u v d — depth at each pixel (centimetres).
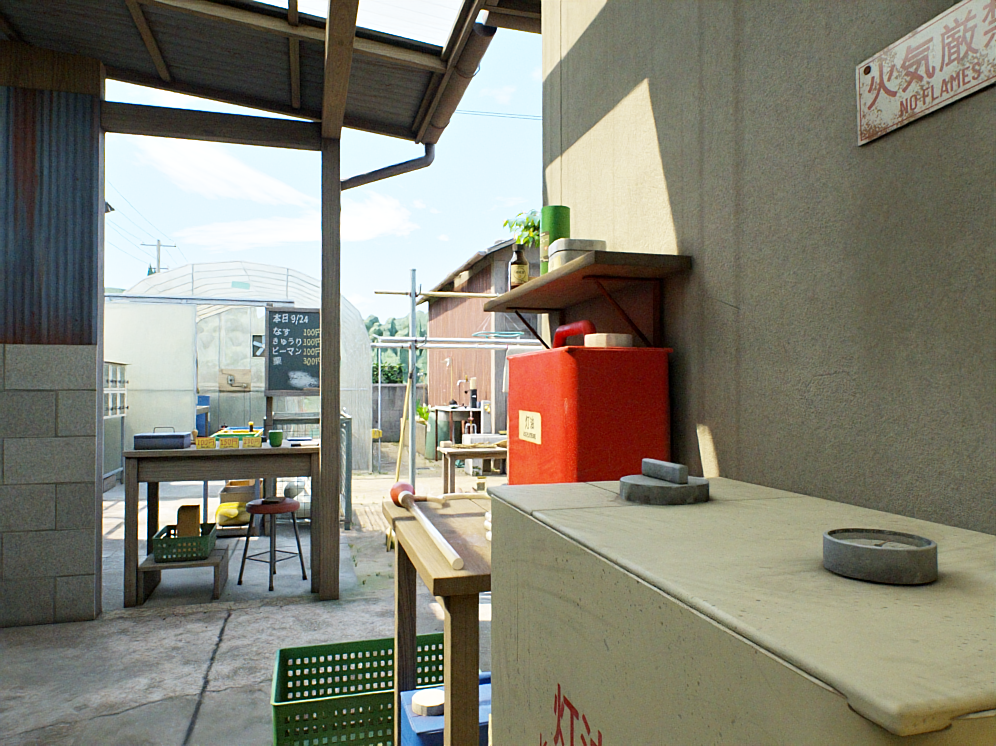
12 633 280.1
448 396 1117.8
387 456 1012.0
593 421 106.7
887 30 72.4
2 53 291.2
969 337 63.3
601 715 51.0
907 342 69.9
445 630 102.0
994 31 60.7
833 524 60.8
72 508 294.3
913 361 69.2
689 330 109.7
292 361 469.3
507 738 74.7
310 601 322.3
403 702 147.0
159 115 307.9
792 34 86.7
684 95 111.4
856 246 76.4
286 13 259.1
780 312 88.6
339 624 290.9
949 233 65.4
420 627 287.2
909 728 25.9
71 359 295.1
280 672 194.8
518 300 147.0
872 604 38.3
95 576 297.7
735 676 35.2
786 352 87.5
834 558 44.3
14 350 289.4
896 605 38.1
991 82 61.0
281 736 161.8
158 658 254.2
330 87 271.6
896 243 71.2
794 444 86.0
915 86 68.6
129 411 791.5
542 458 116.2
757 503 72.0
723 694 36.2
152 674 240.0
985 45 61.5
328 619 297.2
